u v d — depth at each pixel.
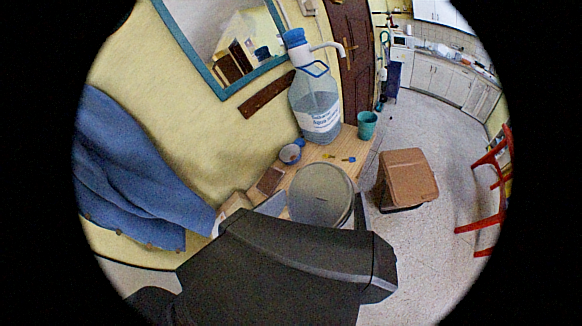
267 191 0.417
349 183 0.093
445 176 0.603
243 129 0.368
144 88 0.113
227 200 0.395
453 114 0.776
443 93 0.866
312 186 0.119
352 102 0.883
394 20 0.786
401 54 1.080
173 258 0.288
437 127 0.881
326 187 0.107
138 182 0.125
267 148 0.477
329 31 0.380
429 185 0.418
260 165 0.490
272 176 0.451
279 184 0.438
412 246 0.500
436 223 0.470
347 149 0.416
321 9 0.280
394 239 0.618
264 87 0.341
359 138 0.419
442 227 0.412
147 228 0.118
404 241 0.564
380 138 1.208
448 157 0.652
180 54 0.140
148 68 0.097
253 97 0.328
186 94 0.203
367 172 1.059
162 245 0.133
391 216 0.738
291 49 0.236
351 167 0.369
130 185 0.102
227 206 0.378
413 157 0.551
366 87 0.985
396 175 0.559
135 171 0.122
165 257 0.251
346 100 0.761
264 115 0.399
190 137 0.257
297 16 0.258
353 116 1.026
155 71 0.115
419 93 1.316
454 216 0.370
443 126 0.829
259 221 0.062
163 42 0.089
